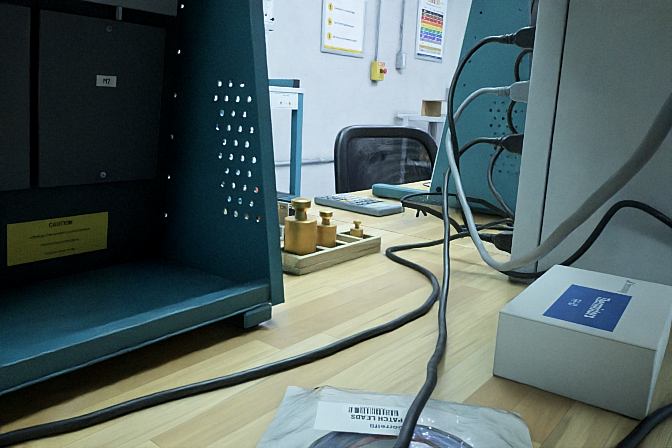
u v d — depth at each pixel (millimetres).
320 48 3590
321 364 413
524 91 634
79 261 528
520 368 395
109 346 367
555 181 593
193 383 364
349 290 580
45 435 311
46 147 459
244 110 489
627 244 557
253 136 486
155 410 343
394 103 4355
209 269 550
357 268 659
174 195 570
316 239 682
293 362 405
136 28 486
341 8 3676
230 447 310
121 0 460
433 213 859
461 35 5018
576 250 589
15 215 469
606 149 557
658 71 521
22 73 427
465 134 1014
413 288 596
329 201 1041
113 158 508
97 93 478
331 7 3599
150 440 313
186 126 543
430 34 4592
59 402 347
